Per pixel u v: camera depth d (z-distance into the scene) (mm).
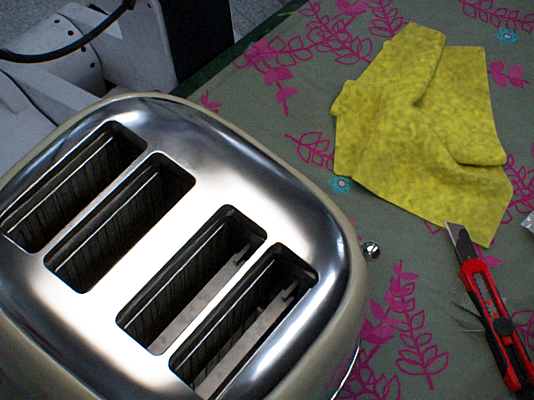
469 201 940
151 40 1071
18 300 658
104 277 662
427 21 1054
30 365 663
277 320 832
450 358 862
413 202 936
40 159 715
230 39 1141
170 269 687
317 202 712
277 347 650
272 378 645
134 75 1186
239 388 636
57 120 1443
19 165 724
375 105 966
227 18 1110
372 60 1024
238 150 725
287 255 694
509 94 1011
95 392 639
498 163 953
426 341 869
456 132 980
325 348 669
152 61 1111
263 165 721
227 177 708
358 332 710
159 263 669
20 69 1469
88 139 725
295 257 686
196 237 691
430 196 940
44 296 656
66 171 731
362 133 969
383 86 962
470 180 928
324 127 978
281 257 716
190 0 1033
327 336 671
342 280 684
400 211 934
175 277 714
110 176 805
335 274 682
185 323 718
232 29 1132
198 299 728
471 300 883
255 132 970
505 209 938
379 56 1017
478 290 880
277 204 700
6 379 830
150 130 726
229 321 736
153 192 774
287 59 1018
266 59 1016
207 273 784
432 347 866
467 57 1028
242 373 639
